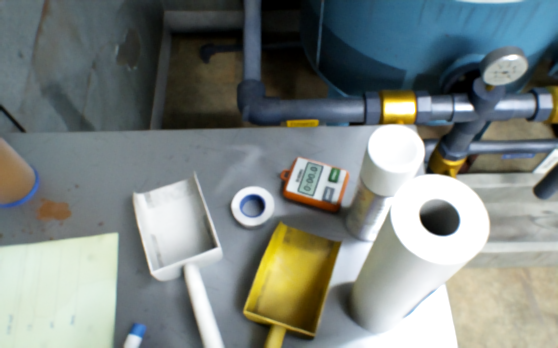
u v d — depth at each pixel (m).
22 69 0.787
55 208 0.585
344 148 0.628
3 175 0.540
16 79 0.769
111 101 1.194
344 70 1.135
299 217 0.582
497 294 1.404
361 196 0.483
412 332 0.519
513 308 1.385
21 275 0.545
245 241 0.567
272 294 0.535
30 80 0.811
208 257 0.529
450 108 0.907
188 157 0.620
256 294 0.522
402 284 0.353
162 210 0.583
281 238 0.563
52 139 0.632
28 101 0.803
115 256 0.556
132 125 1.346
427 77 1.030
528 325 1.363
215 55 1.827
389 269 0.348
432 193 0.319
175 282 0.543
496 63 0.800
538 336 1.350
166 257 0.553
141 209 0.571
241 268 0.551
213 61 1.813
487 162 1.613
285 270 0.548
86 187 0.599
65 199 0.591
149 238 0.552
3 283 0.541
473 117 0.915
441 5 0.861
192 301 0.497
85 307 0.528
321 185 0.582
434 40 0.935
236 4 1.765
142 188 0.599
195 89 1.750
